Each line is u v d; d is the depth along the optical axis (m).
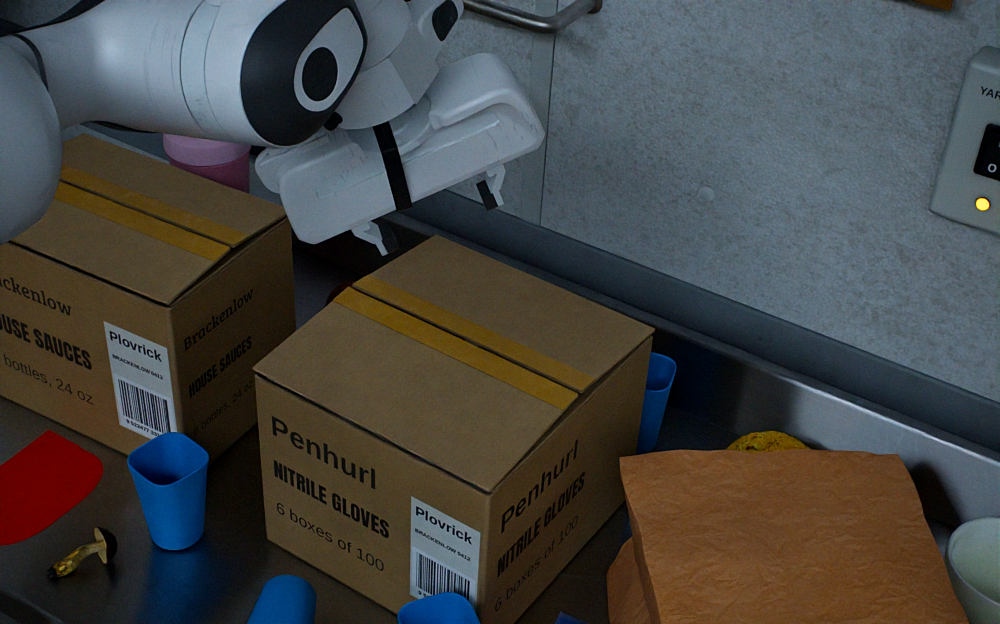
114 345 1.348
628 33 1.382
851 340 1.423
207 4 0.839
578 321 1.300
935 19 1.208
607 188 1.494
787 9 1.278
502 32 1.465
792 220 1.389
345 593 1.309
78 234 1.345
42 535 1.347
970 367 1.363
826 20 1.262
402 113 1.008
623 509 1.418
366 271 1.709
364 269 1.709
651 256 1.508
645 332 1.297
